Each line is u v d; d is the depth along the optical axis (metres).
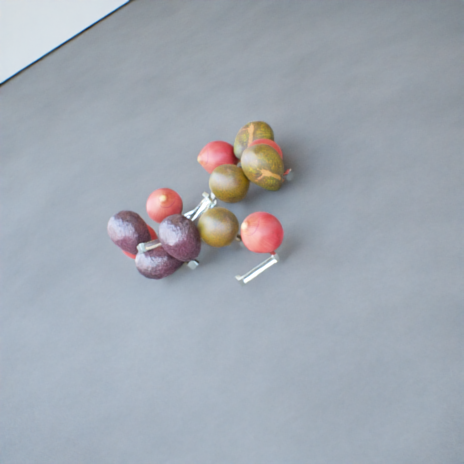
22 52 3.483
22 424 1.839
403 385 1.485
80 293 2.119
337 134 2.165
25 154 2.882
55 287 2.188
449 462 1.334
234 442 1.550
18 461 1.756
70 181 2.593
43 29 3.488
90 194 2.478
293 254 1.881
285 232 1.952
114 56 3.205
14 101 3.297
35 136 2.959
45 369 1.949
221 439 1.569
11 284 2.291
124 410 1.737
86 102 2.992
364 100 2.231
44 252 2.343
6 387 1.961
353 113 2.206
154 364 1.803
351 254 1.800
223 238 1.915
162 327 1.884
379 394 1.492
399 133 2.054
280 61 2.599
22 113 3.170
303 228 1.935
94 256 2.219
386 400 1.476
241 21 2.949
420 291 1.635
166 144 2.510
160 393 1.729
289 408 1.556
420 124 2.045
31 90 3.308
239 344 1.739
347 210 1.916
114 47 3.275
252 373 1.662
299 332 1.691
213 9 3.139
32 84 3.352
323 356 1.616
